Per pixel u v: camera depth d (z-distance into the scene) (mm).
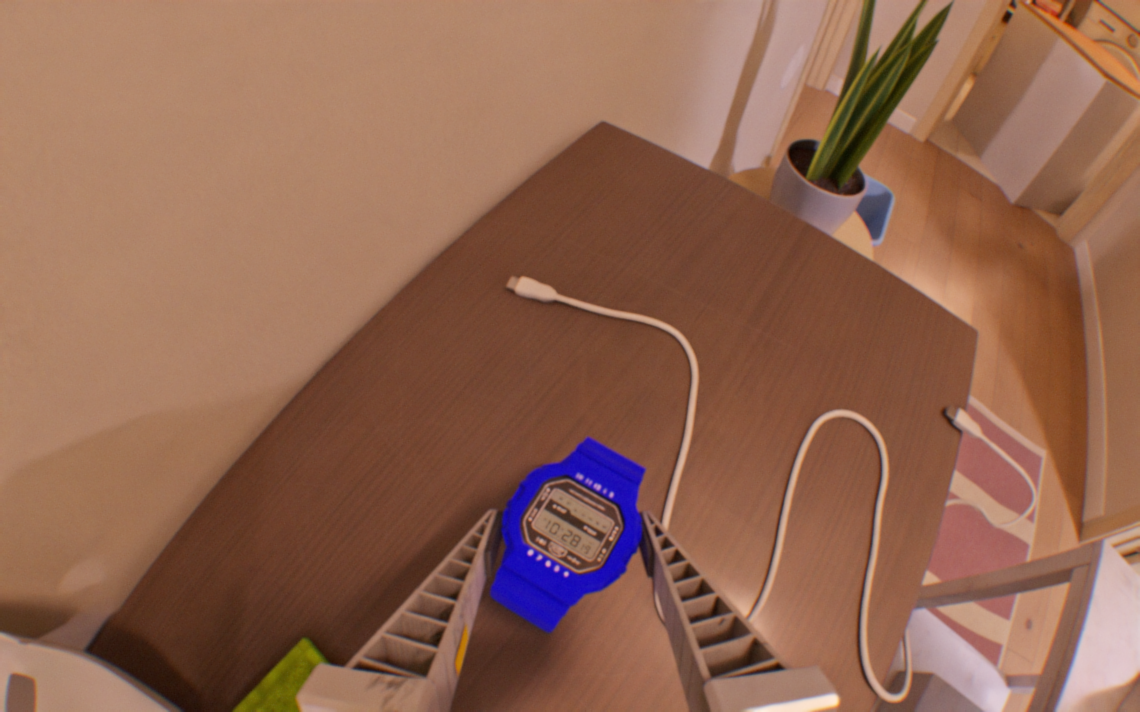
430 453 234
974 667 645
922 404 268
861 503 235
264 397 238
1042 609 887
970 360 288
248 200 173
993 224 1644
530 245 305
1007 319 1379
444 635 95
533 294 280
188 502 213
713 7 466
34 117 78
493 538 150
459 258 297
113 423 153
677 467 237
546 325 276
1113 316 1249
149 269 145
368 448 232
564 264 299
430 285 285
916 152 1828
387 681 75
